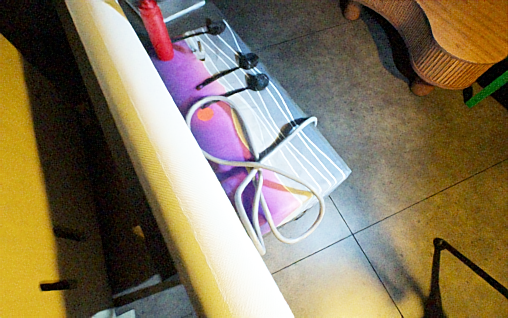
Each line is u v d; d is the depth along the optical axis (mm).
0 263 592
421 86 1435
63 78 1534
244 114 701
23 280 635
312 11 1835
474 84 1541
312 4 1871
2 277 583
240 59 786
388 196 1222
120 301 1019
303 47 1670
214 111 704
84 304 823
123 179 614
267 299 372
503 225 1166
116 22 632
